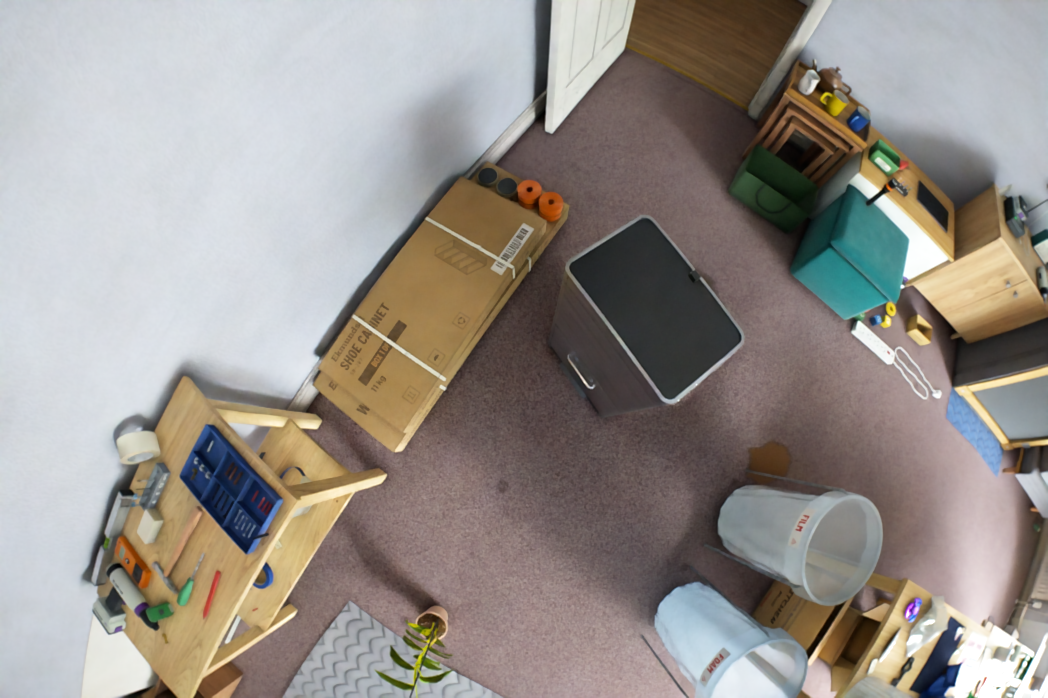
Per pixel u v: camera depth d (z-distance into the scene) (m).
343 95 0.831
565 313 1.064
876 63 1.139
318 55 0.688
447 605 1.319
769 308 1.617
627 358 0.830
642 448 1.475
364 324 1.365
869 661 0.613
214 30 0.446
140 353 0.662
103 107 0.345
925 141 1.232
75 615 0.530
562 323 1.160
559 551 1.378
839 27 1.132
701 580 1.336
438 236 1.451
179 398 0.780
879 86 1.218
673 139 1.839
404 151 1.192
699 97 1.928
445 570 1.356
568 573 1.356
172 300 0.697
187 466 0.724
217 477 0.721
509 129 1.709
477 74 1.247
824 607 1.030
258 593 1.075
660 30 2.088
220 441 0.732
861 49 1.141
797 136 1.792
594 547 1.381
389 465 1.456
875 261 1.244
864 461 1.435
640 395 0.896
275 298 1.040
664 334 0.823
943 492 1.364
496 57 1.268
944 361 1.549
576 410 1.512
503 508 1.420
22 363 0.357
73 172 0.350
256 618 1.047
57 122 0.277
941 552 1.275
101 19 0.247
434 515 1.410
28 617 0.327
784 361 1.557
